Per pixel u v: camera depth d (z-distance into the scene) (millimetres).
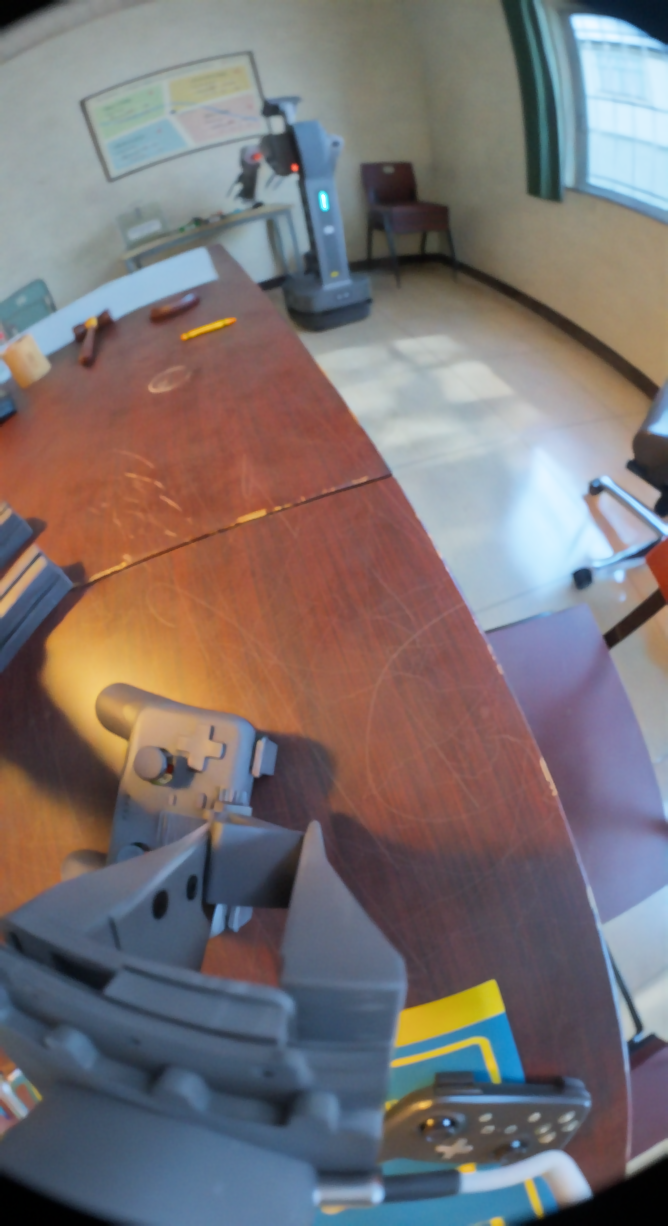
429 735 226
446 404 1504
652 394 1389
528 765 206
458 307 2011
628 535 1088
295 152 1096
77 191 1375
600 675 464
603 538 1099
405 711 236
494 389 1527
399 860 194
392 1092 110
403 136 1530
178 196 1702
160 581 313
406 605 270
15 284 1751
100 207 1561
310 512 322
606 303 1362
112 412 474
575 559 1081
